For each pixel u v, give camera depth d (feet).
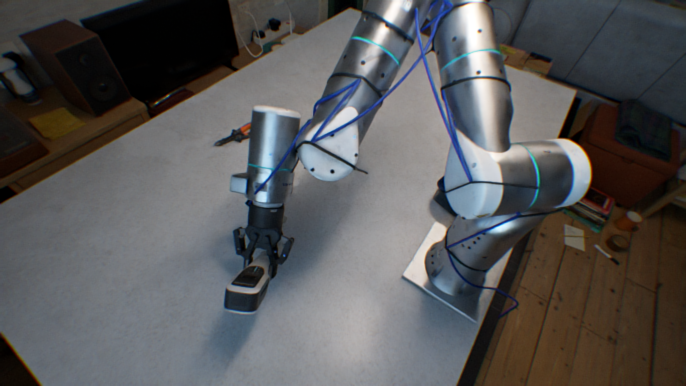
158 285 2.540
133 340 2.287
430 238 2.894
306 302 2.527
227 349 2.288
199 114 3.830
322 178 1.759
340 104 1.665
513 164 1.569
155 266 2.634
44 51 3.175
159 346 2.273
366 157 3.555
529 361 4.609
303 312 2.478
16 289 2.455
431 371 2.279
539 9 6.538
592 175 6.308
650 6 5.593
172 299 2.479
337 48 4.979
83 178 3.142
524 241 3.012
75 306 2.405
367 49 1.700
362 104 1.744
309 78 4.431
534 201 1.625
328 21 5.523
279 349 2.308
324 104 1.765
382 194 3.245
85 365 2.175
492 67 1.664
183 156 3.400
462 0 1.730
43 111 3.786
